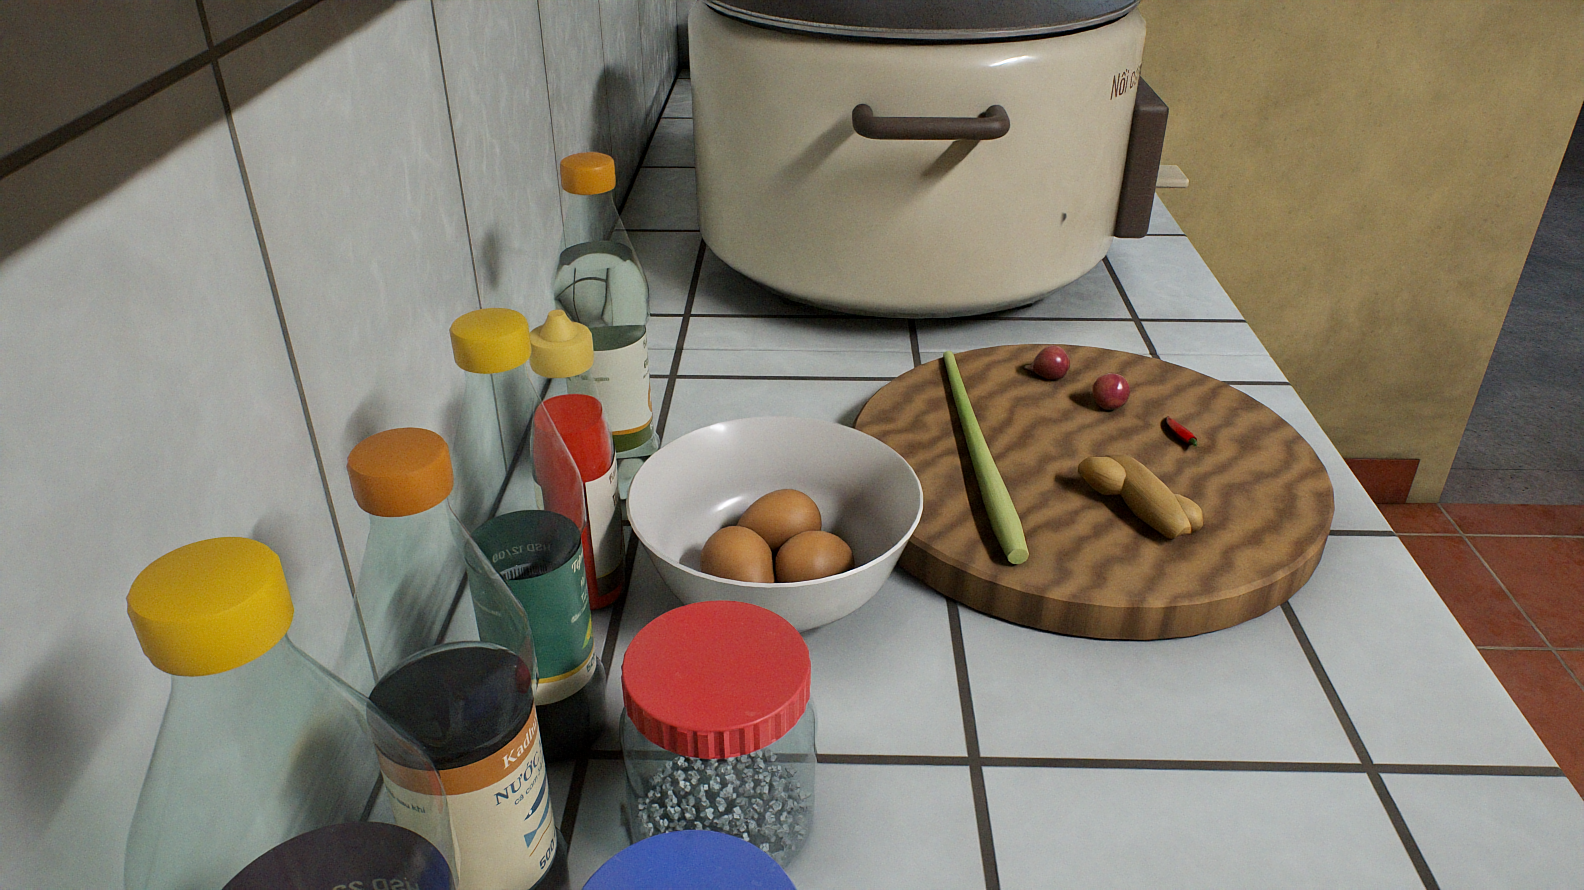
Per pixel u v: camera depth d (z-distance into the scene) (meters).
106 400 0.351
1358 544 0.739
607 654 0.651
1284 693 0.625
